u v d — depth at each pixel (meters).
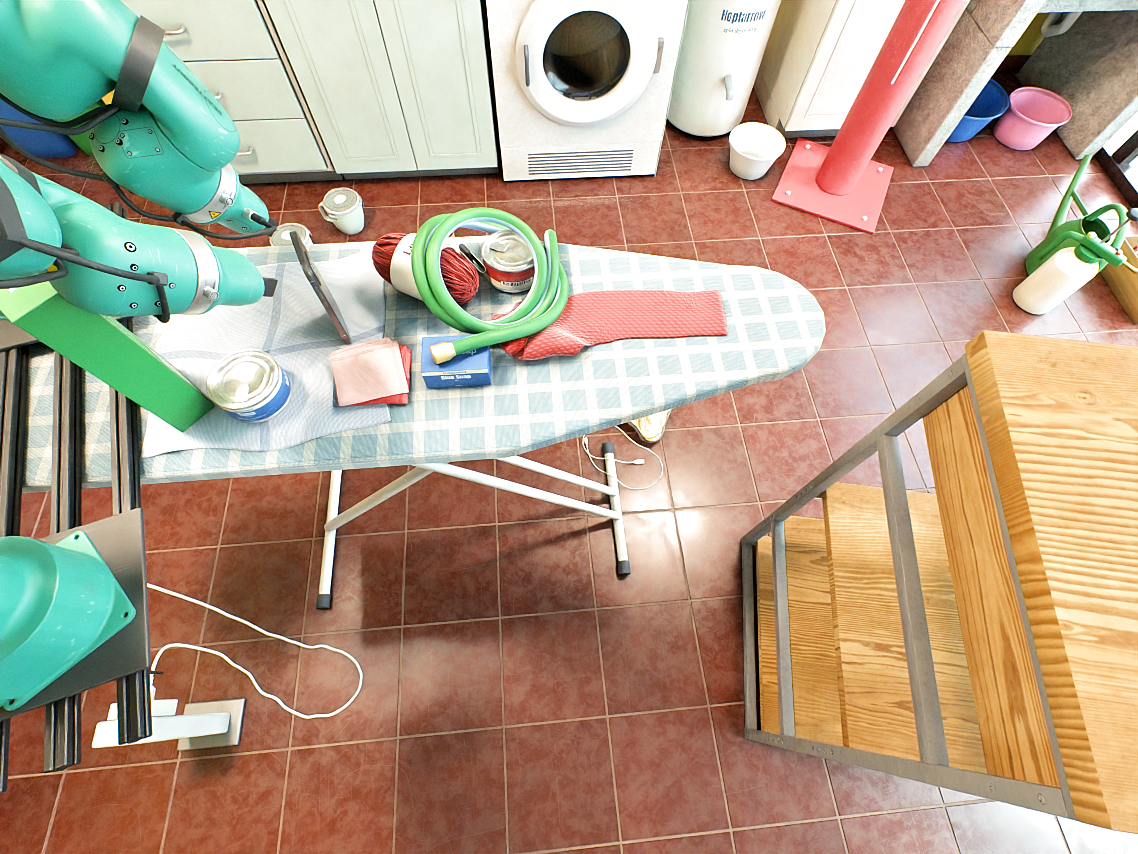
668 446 1.659
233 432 0.686
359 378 0.709
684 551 1.520
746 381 0.744
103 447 0.674
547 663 1.387
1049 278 1.798
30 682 0.519
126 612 0.563
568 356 0.747
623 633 1.423
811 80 2.003
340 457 0.675
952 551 0.713
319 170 2.023
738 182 2.167
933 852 1.234
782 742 1.109
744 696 1.364
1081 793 0.467
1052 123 2.254
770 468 1.635
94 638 0.549
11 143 0.484
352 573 1.474
